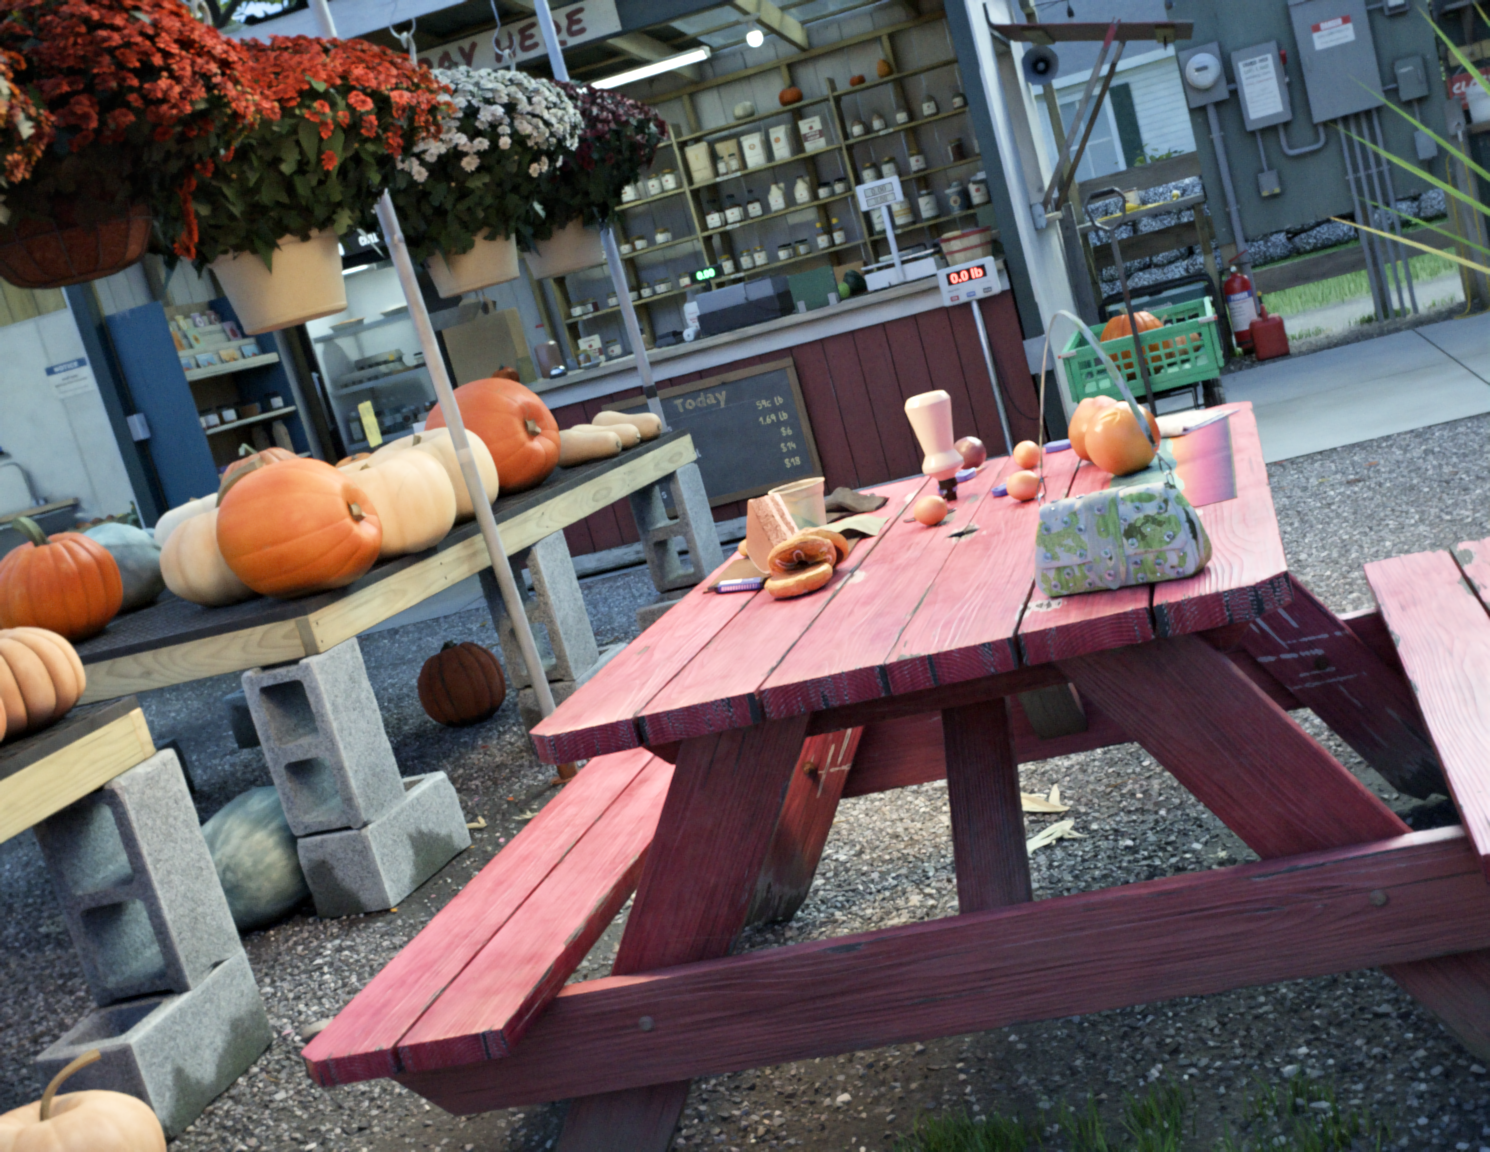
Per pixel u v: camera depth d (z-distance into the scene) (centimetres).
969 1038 276.2
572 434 592.8
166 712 812.5
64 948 464.4
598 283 1124.4
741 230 1101.6
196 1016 332.4
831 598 250.5
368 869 420.9
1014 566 236.8
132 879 332.8
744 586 272.2
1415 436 661.3
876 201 822.1
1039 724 326.3
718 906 236.1
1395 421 701.4
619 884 267.6
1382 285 1046.8
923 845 367.4
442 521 459.3
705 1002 235.3
